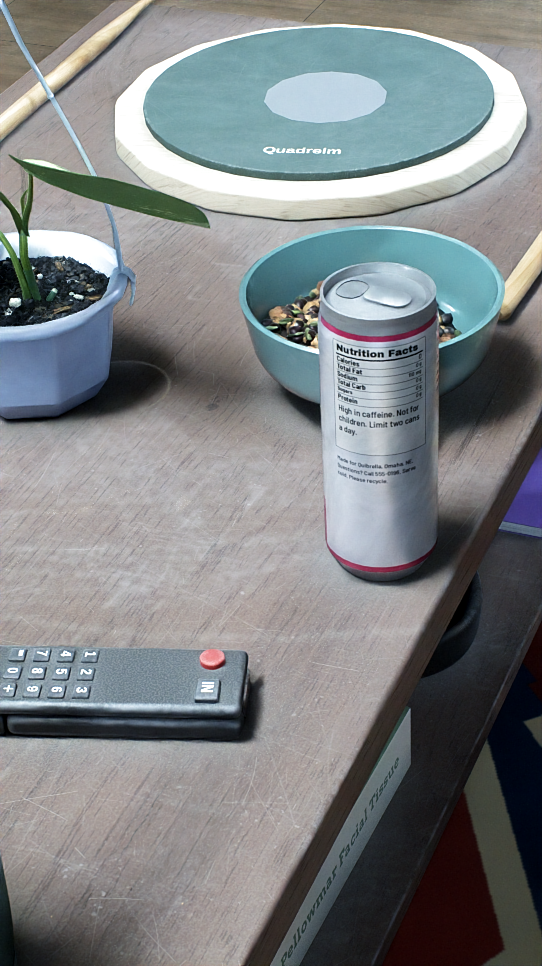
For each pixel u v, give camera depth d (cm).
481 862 138.0
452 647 132.5
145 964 76.8
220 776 85.3
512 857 138.3
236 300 119.9
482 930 132.8
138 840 82.4
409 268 90.6
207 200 129.4
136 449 106.9
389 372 88.2
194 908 79.1
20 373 106.6
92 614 95.1
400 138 132.2
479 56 144.7
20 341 104.1
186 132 134.5
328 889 115.4
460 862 138.1
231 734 86.7
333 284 90.5
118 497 103.2
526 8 270.6
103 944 77.7
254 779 85.1
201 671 88.0
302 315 110.5
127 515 101.8
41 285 110.2
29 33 271.4
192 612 94.9
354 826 117.7
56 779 85.6
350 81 140.4
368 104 137.0
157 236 127.4
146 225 128.7
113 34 154.0
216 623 94.1
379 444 90.6
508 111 136.5
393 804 123.7
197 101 138.8
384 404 89.2
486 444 105.7
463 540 98.7
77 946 77.7
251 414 109.2
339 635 92.9
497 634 137.1
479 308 110.2
